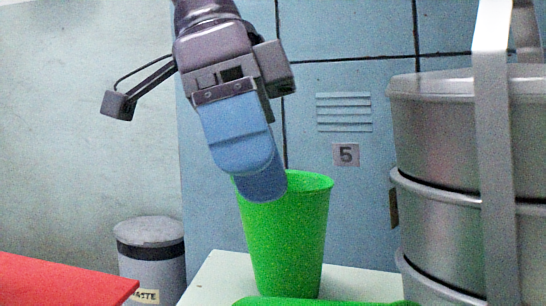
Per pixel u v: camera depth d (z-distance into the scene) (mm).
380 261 1181
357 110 1192
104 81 1986
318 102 1235
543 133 256
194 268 1418
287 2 1264
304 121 1254
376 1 1164
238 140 303
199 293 436
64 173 2101
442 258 297
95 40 2000
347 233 1214
